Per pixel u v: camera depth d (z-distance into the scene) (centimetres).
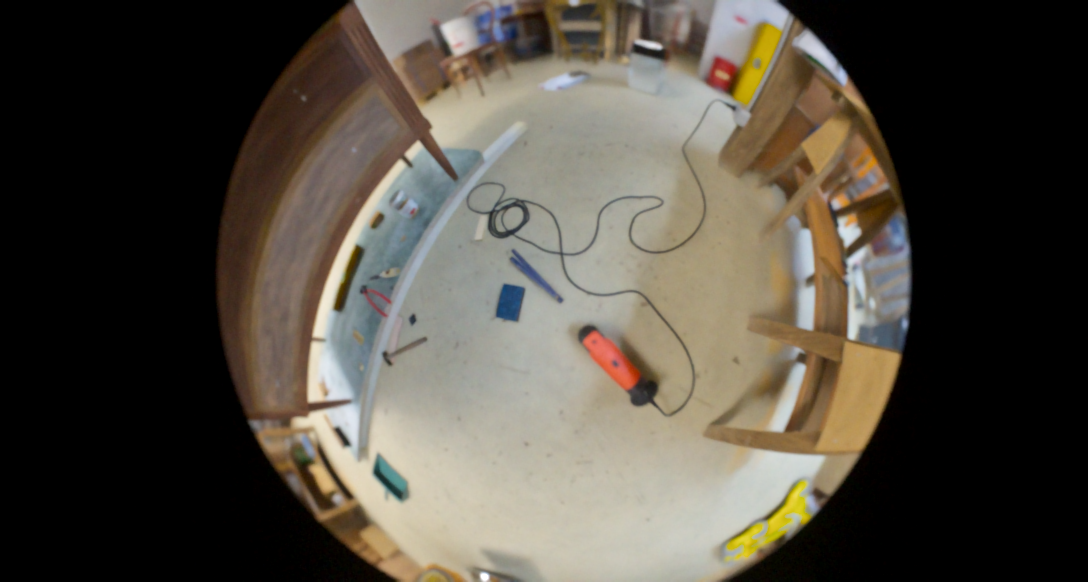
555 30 89.0
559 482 37.7
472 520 29.8
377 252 61.2
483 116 94.7
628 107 84.1
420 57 84.6
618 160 69.4
